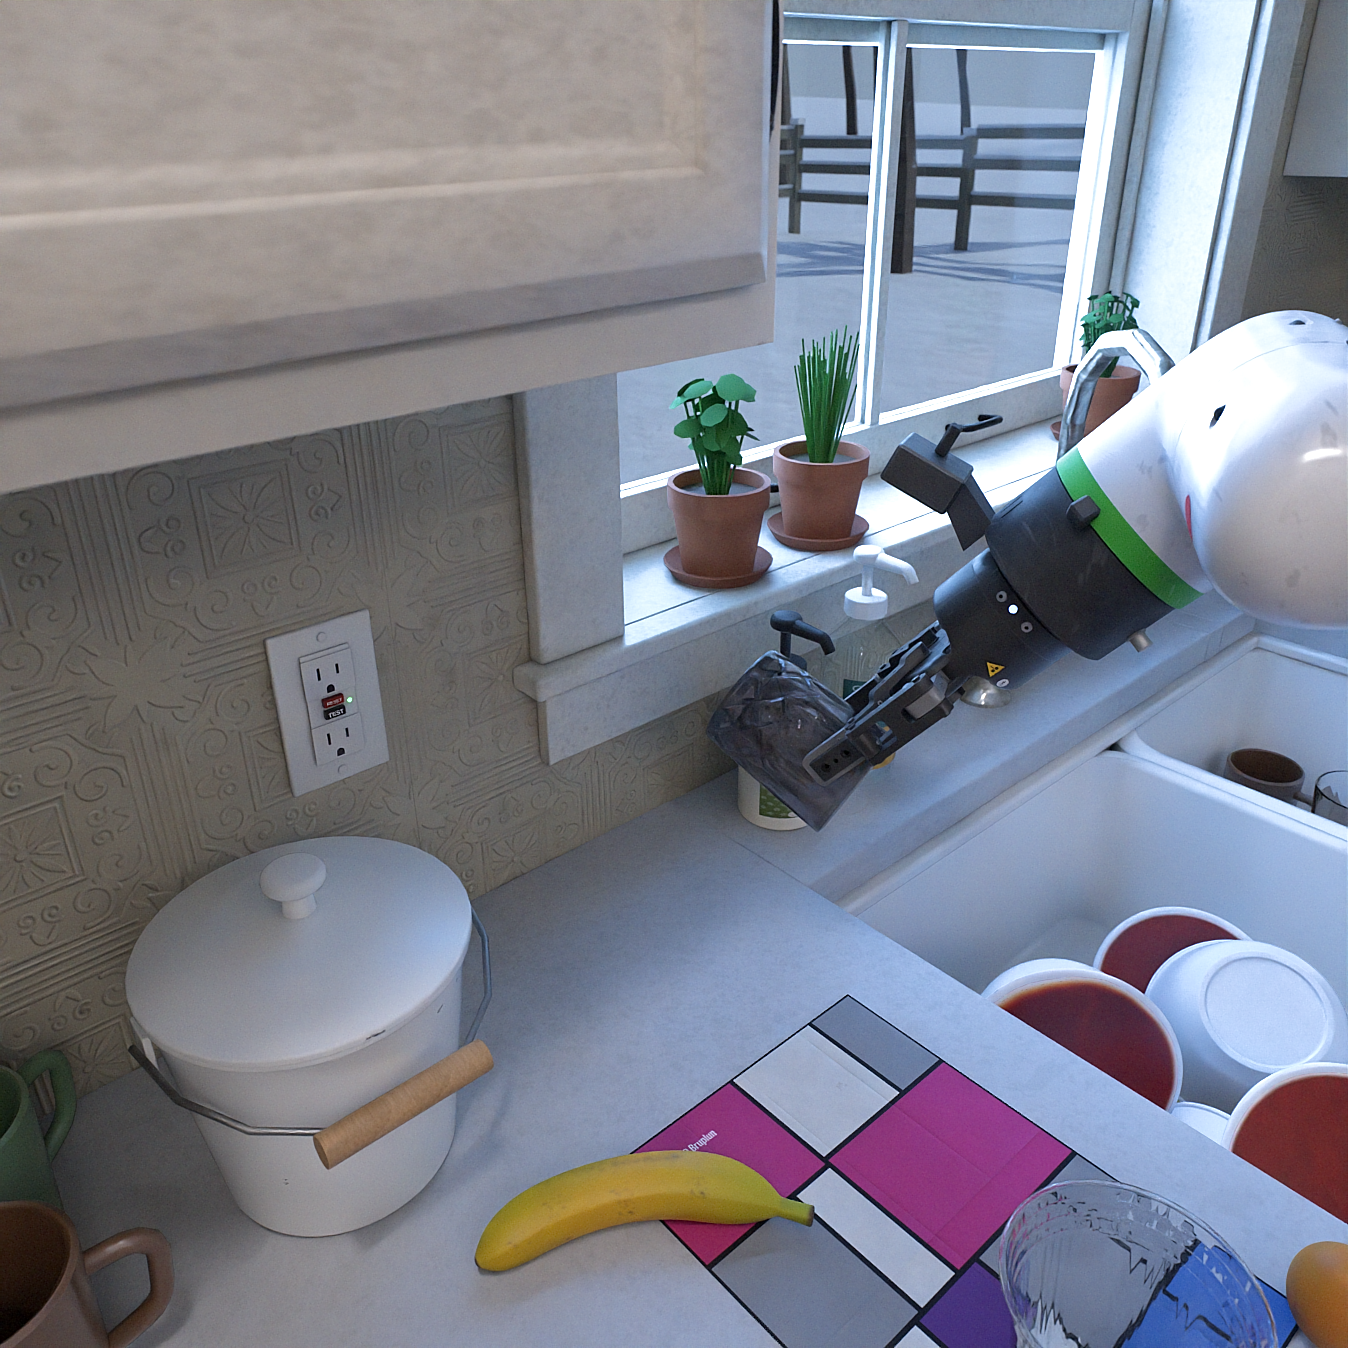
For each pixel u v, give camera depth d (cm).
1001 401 133.2
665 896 85.7
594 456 77.7
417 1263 58.6
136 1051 54.2
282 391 32.1
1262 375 46.1
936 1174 62.8
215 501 62.8
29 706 59.7
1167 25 127.4
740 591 92.8
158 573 62.0
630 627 86.7
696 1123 66.3
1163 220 134.0
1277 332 50.8
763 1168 63.4
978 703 111.6
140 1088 69.6
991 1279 57.1
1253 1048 83.1
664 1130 65.9
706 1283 57.3
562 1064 70.7
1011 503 61.6
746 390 87.5
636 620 88.0
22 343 25.6
